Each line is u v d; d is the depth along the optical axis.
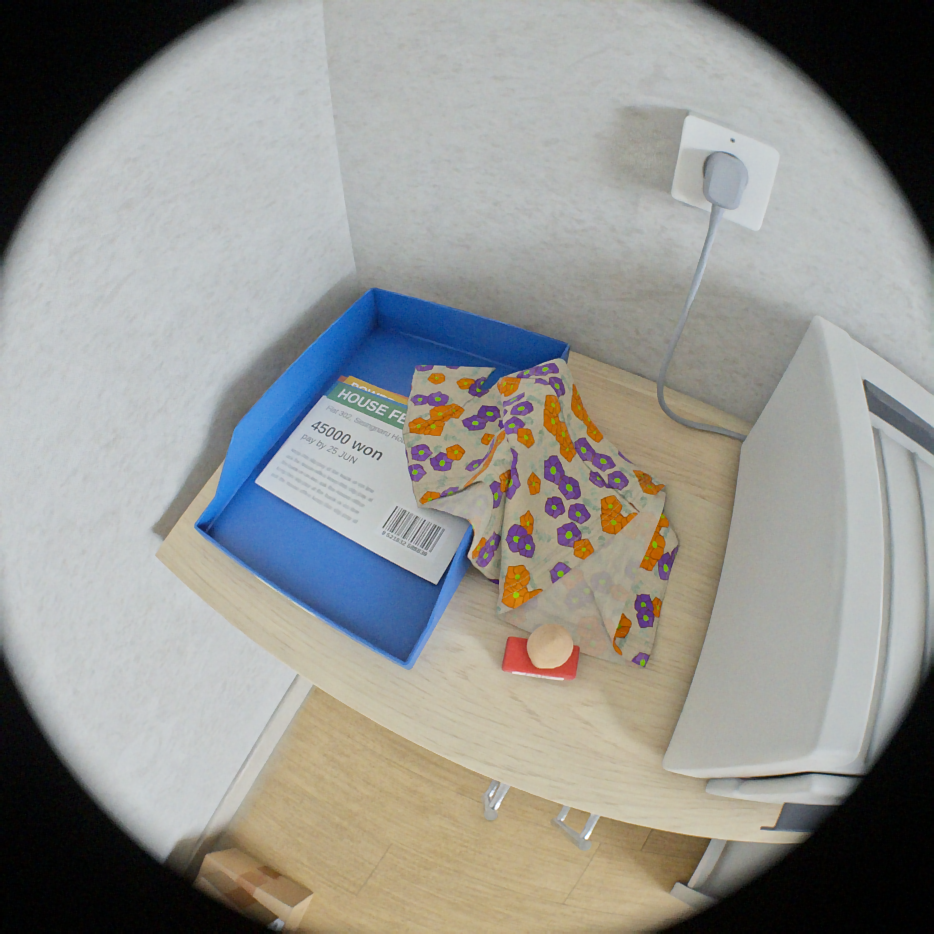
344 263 0.584
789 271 0.334
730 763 0.183
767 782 0.180
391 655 0.327
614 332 0.504
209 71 0.244
